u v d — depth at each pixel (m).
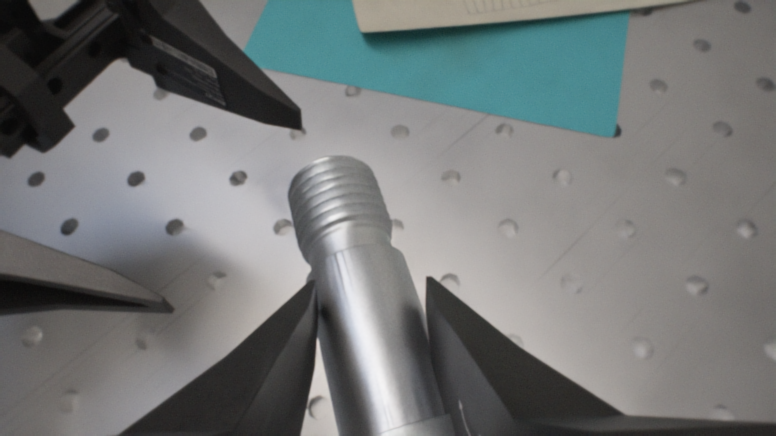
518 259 0.297
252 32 0.381
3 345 0.294
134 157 0.342
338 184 0.142
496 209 0.311
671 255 0.293
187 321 0.293
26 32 0.168
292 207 0.149
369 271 0.126
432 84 0.352
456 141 0.333
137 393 0.278
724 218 0.301
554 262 0.295
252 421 0.076
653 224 0.302
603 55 0.354
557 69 0.351
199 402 0.075
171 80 0.196
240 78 0.164
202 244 0.313
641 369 0.269
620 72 0.347
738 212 0.302
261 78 0.164
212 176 0.332
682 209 0.304
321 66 0.364
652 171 0.316
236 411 0.073
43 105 0.157
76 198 0.331
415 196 0.318
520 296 0.288
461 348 0.092
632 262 0.293
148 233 0.318
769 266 0.287
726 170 0.313
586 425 0.057
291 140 0.340
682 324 0.277
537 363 0.084
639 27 0.363
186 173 0.334
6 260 0.123
